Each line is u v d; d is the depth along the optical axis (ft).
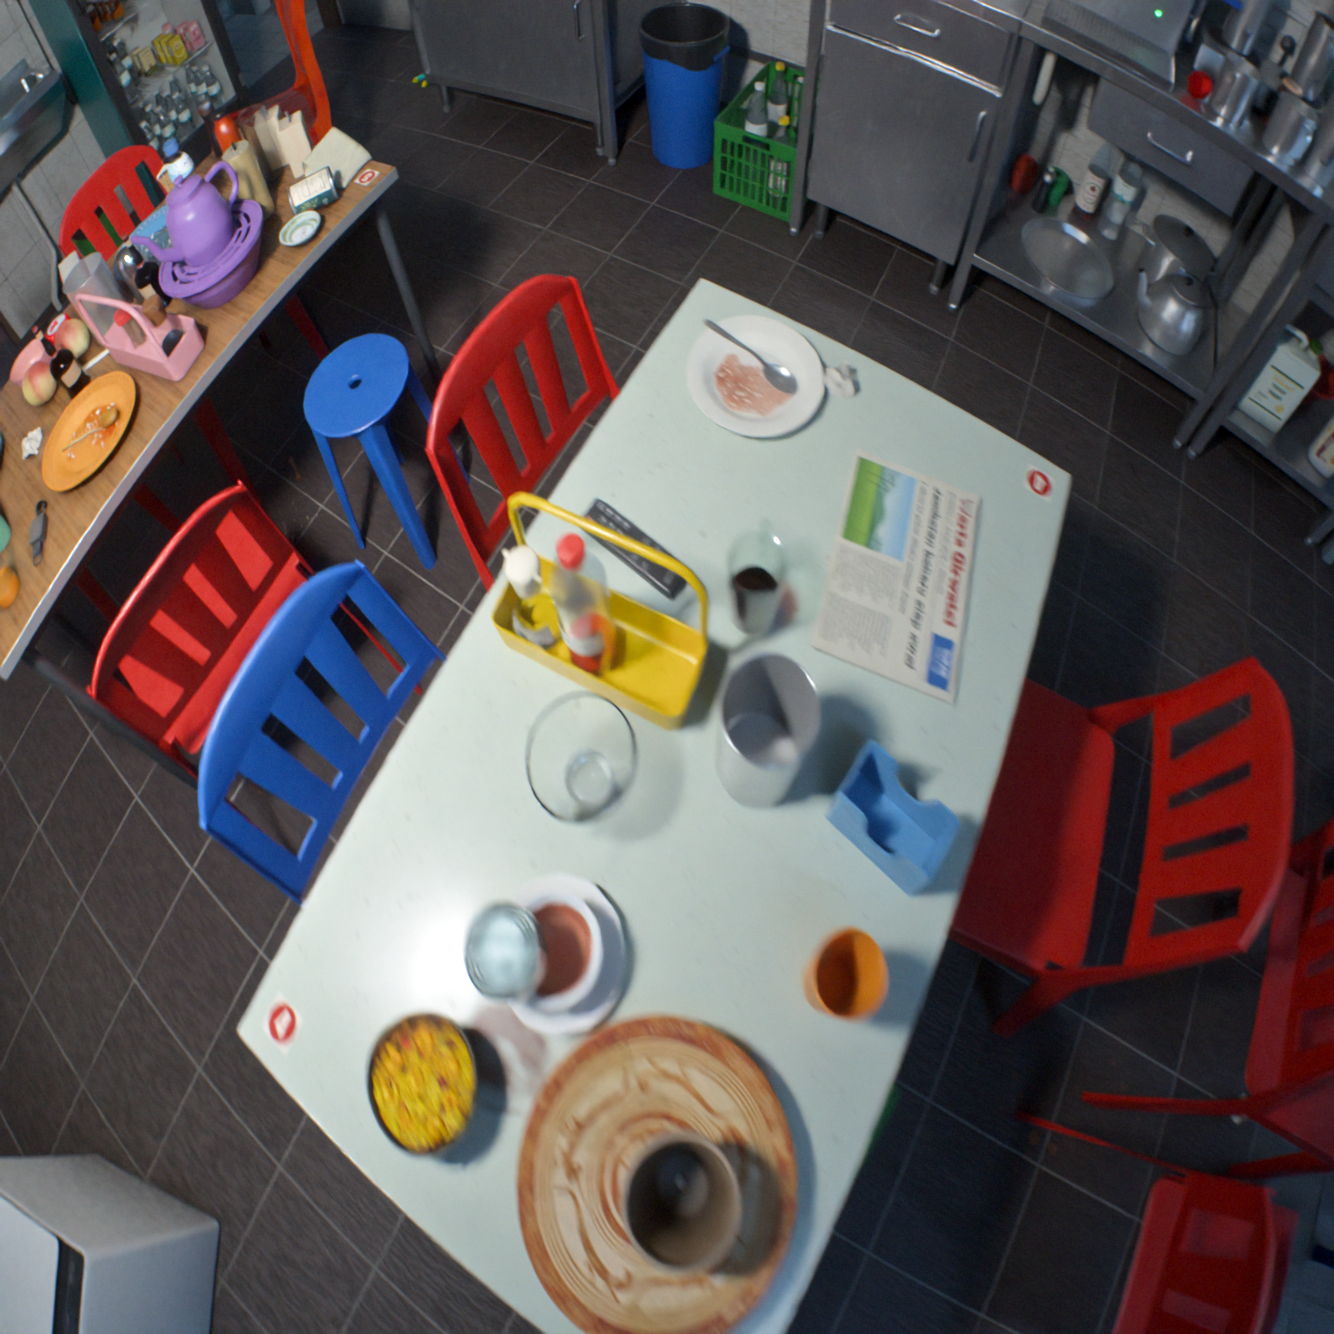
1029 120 6.755
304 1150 4.233
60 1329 2.449
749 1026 2.363
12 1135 4.039
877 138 6.174
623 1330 1.882
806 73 6.054
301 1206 4.078
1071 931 3.378
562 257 7.543
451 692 2.866
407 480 6.388
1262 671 2.675
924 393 3.436
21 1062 4.286
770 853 2.595
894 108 5.845
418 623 5.806
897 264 7.438
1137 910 3.032
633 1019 2.265
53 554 3.241
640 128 8.608
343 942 2.480
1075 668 5.519
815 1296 3.881
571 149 8.448
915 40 5.246
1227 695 2.883
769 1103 2.151
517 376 3.637
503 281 7.422
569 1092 2.188
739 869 2.576
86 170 7.863
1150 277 6.359
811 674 2.863
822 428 3.347
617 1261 2.011
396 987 2.421
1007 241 6.584
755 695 2.662
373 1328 3.779
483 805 2.684
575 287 3.722
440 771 2.738
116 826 5.128
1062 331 7.073
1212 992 4.435
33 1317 2.402
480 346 3.335
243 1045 4.497
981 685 2.825
